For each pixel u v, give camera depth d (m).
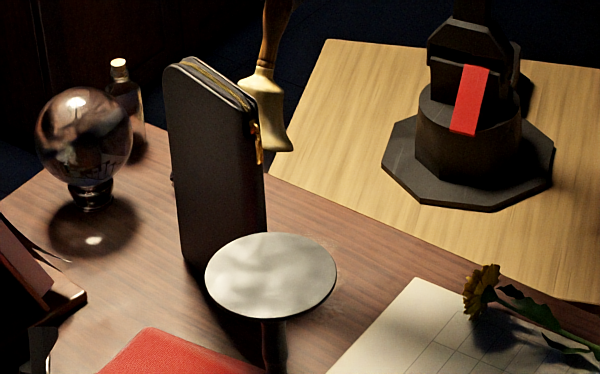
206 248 1.499
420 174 1.867
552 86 1.997
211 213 1.458
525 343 1.404
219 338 1.461
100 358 1.458
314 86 2.053
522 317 1.433
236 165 1.378
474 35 1.774
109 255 1.574
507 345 1.405
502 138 1.813
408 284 1.487
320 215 1.585
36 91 2.996
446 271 1.496
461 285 1.478
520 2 3.396
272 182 1.637
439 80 1.832
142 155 1.700
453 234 1.787
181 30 3.201
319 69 2.084
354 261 1.524
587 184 1.831
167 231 1.593
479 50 1.781
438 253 1.518
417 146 1.877
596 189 1.821
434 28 3.345
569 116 1.942
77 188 1.621
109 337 1.479
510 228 1.784
